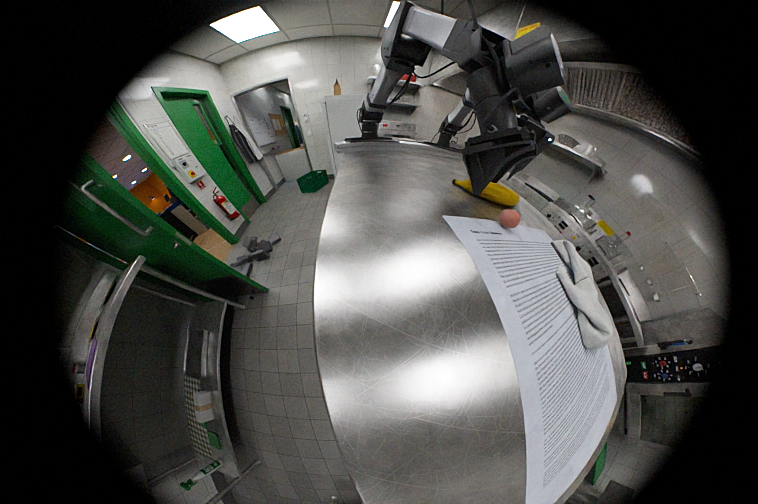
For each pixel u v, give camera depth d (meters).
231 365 0.576
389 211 0.126
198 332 0.441
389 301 0.081
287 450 0.335
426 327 0.074
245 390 0.512
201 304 0.573
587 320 0.066
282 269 1.062
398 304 0.080
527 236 0.143
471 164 0.137
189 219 0.937
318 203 1.628
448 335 0.073
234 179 0.941
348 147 0.317
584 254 0.430
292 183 2.138
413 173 0.206
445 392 0.056
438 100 0.876
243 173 1.059
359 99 0.676
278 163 1.731
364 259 0.094
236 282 0.667
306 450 0.372
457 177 0.234
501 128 0.069
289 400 0.566
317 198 1.709
